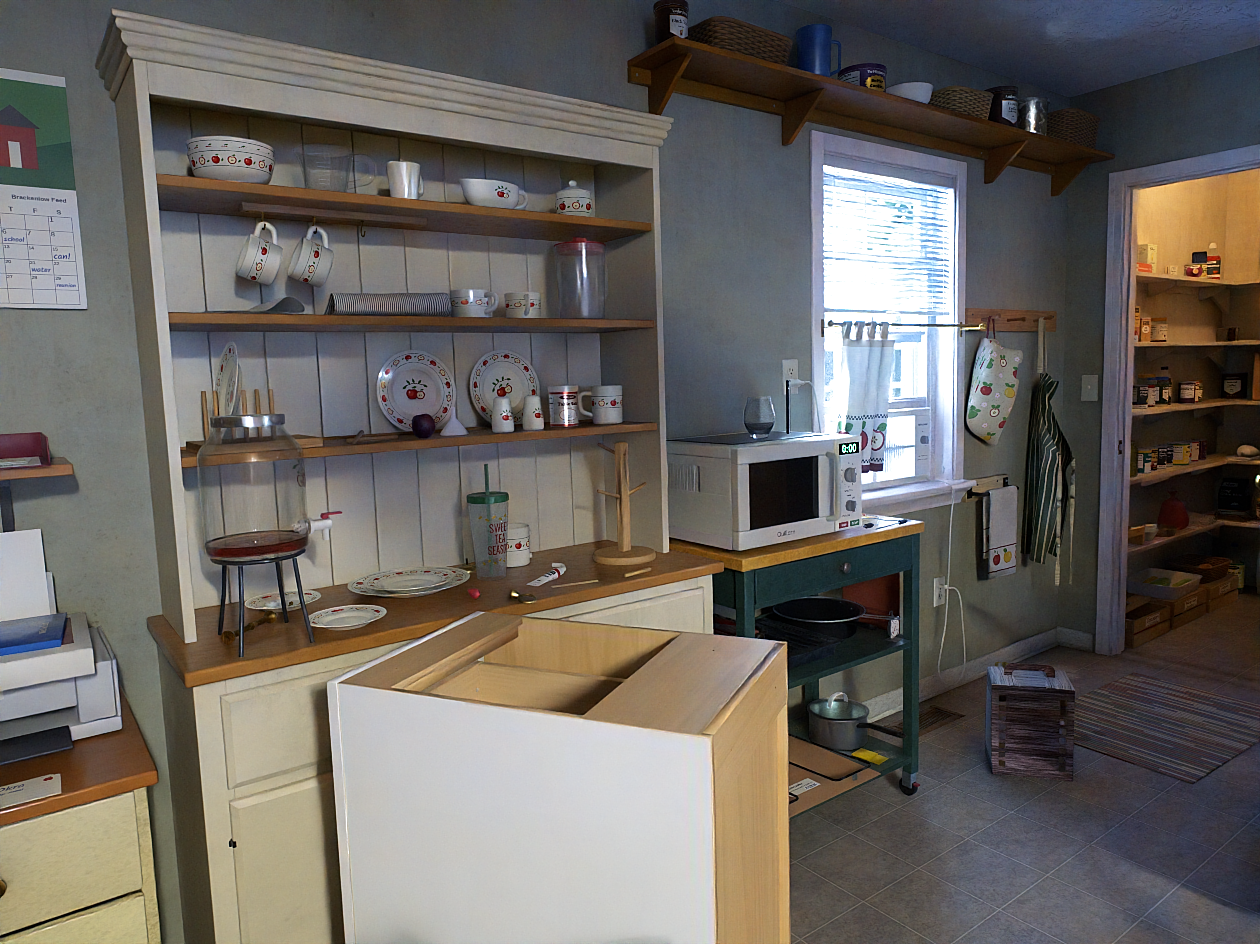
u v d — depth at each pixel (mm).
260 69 1571
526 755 1168
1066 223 3842
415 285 2046
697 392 2614
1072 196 3813
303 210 1732
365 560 2019
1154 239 4369
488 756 1194
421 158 2033
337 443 1788
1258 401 4548
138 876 1303
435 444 1842
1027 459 3781
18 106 1574
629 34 2377
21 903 1217
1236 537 4987
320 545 1954
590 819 1138
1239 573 4760
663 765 1085
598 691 1516
